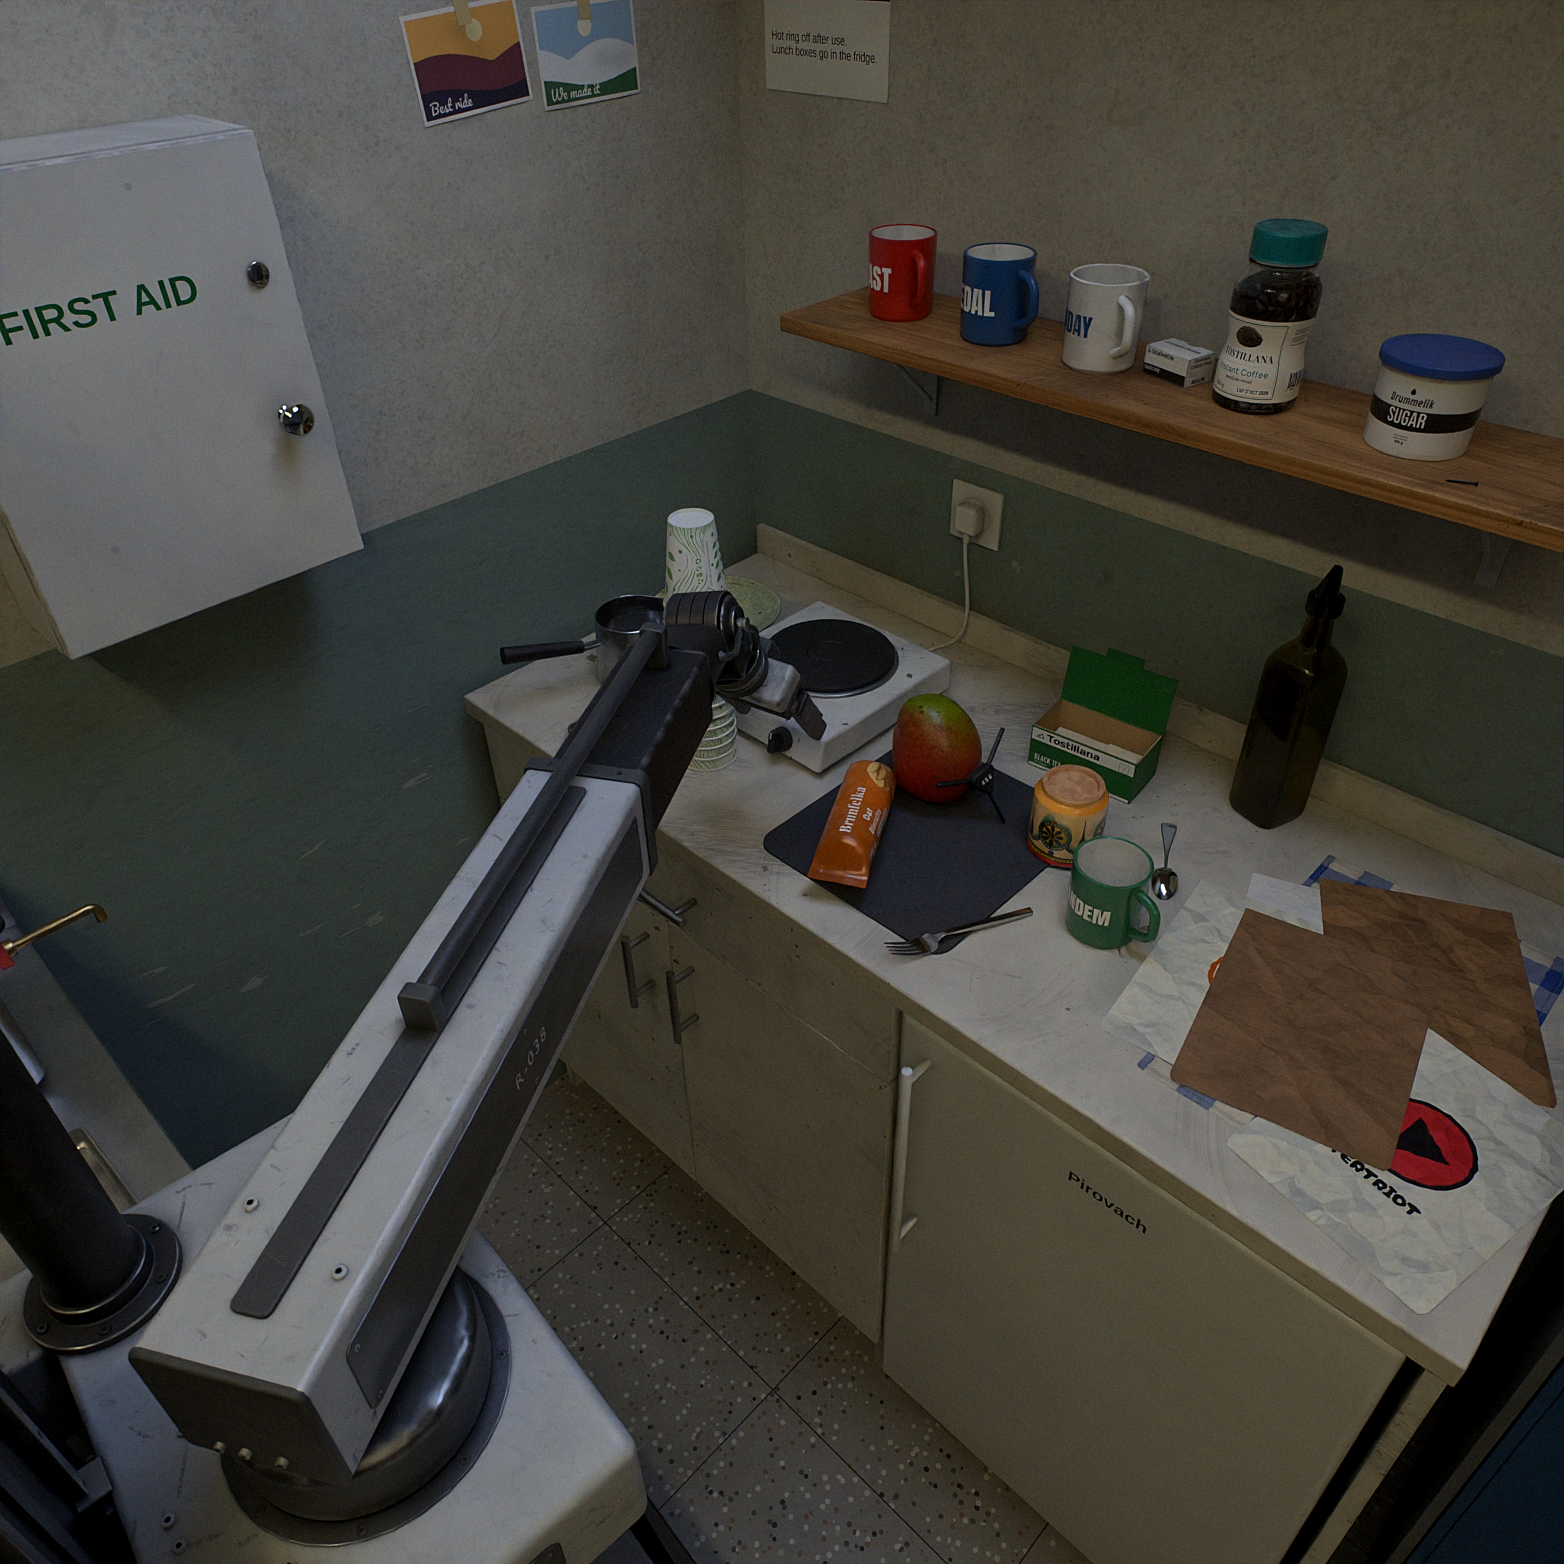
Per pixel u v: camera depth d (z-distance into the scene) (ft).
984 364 4.241
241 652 4.650
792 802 4.777
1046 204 4.454
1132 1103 3.589
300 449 3.998
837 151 5.014
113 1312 2.332
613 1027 6.185
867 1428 5.662
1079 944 4.119
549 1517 2.058
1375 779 4.567
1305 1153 3.431
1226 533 4.543
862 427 5.625
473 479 5.089
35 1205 2.119
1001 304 4.287
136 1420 2.195
